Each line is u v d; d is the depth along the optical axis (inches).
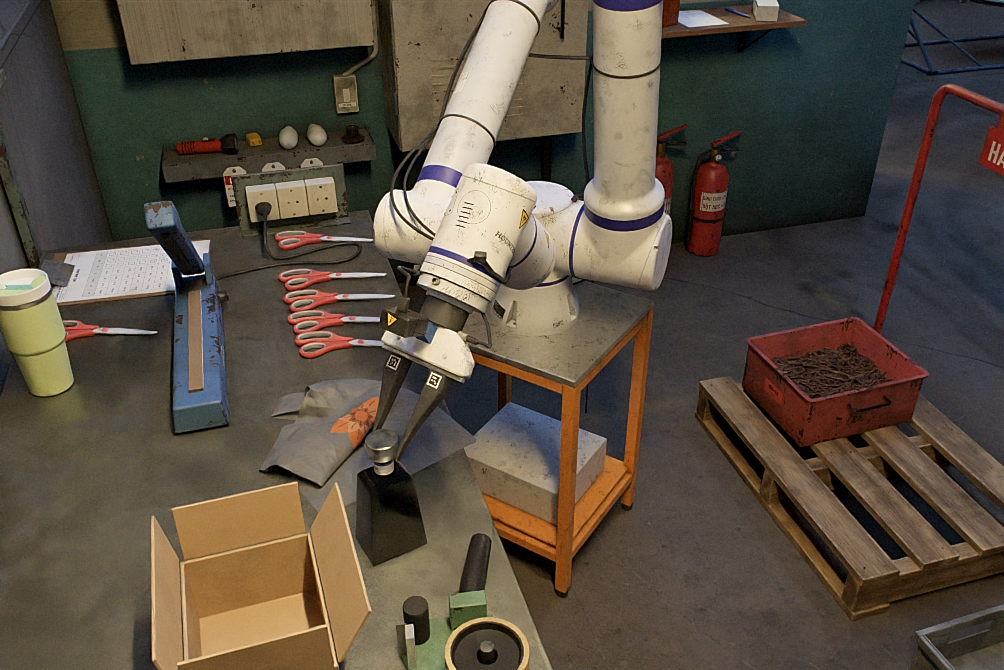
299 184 76.86
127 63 108.50
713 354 118.52
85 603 44.13
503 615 43.39
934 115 95.17
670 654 79.00
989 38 248.59
